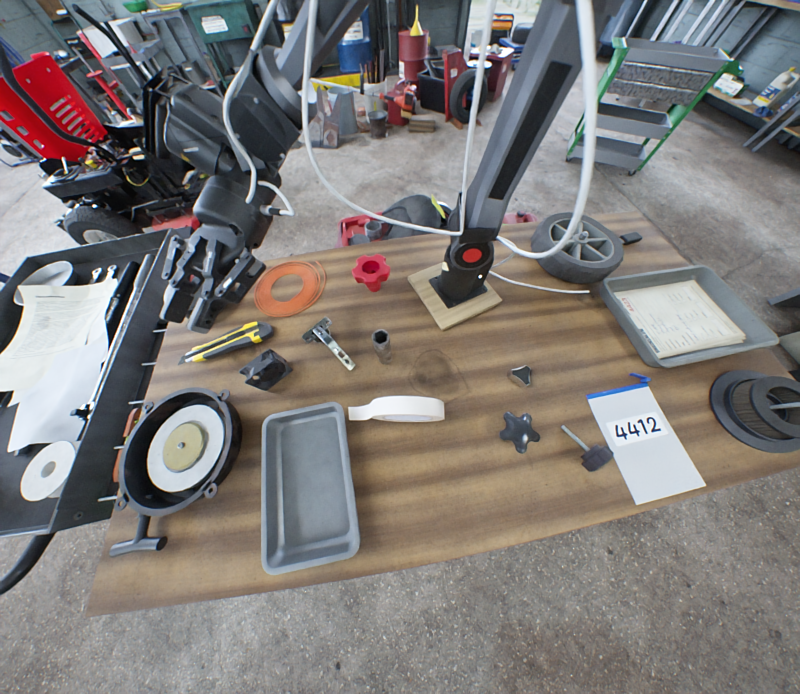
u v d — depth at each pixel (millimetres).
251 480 319
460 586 859
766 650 726
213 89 3488
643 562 859
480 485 307
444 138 2429
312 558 258
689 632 761
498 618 812
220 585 267
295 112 192
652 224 1731
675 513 923
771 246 1595
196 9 2504
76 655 789
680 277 441
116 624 828
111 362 439
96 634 815
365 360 395
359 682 750
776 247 1589
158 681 757
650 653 744
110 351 446
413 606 838
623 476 302
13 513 338
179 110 196
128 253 606
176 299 243
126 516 301
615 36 3276
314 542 282
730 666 716
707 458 305
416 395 366
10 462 374
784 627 748
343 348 406
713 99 2736
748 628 754
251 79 169
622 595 819
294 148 2466
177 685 753
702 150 2237
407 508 299
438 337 409
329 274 483
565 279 438
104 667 774
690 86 1462
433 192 1977
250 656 785
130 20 2666
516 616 811
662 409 338
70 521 308
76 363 436
